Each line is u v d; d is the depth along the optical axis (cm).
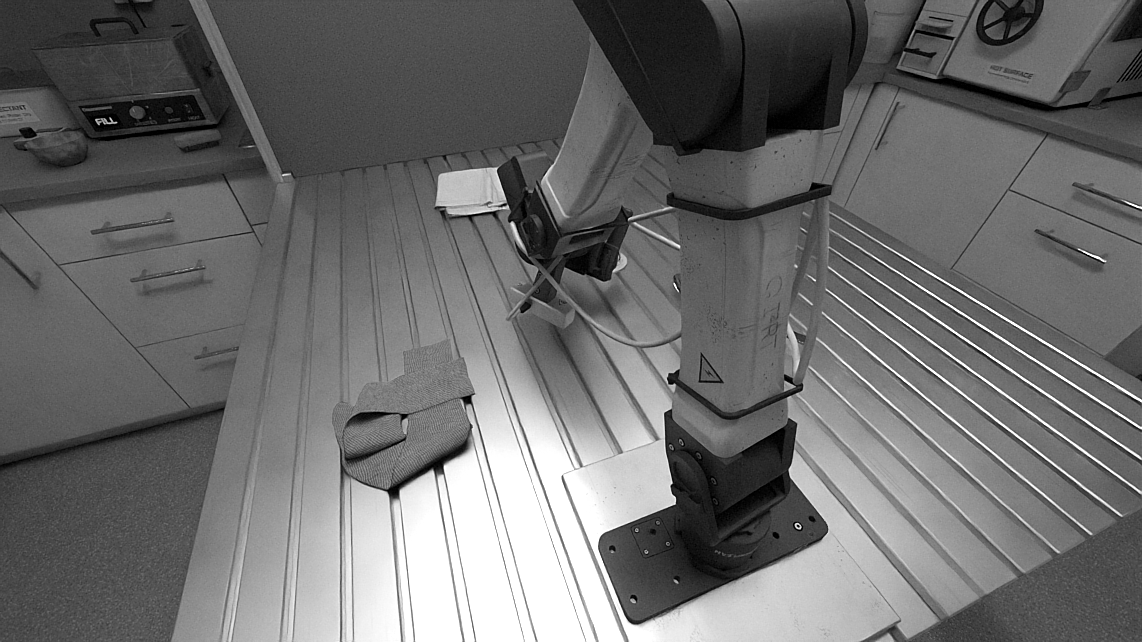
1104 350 123.6
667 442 34.7
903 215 166.3
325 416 51.8
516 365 57.3
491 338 61.0
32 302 113.8
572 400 53.1
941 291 67.5
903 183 163.6
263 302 67.2
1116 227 116.1
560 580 38.8
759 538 33.6
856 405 52.2
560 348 59.7
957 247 151.9
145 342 130.5
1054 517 42.4
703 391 29.4
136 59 108.6
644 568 37.4
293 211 89.8
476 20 92.3
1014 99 134.1
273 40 83.1
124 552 125.8
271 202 118.3
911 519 42.9
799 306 65.3
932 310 64.3
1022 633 109.7
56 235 106.6
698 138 20.8
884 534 41.4
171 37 108.9
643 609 35.2
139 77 110.8
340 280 71.2
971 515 42.6
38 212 102.7
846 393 53.5
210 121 121.2
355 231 82.0
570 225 39.3
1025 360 57.1
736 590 37.0
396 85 94.7
